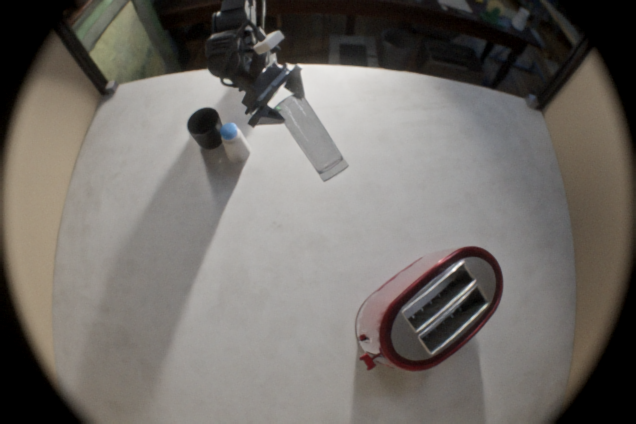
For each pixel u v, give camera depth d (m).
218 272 0.626
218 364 0.558
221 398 0.530
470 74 1.671
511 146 0.739
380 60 1.890
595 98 0.486
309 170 0.704
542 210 0.674
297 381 0.551
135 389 0.518
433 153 0.723
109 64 0.891
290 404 0.532
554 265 0.620
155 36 1.188
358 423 0.514
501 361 0.546
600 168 0.511
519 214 0.670
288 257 0.639
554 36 2.412
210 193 0.686
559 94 0.669
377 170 0.705
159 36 1.229
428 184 0.695
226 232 0.656
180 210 0.672
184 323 0.586
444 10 1.192
